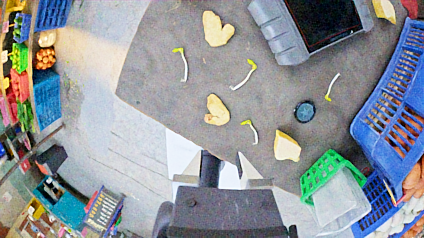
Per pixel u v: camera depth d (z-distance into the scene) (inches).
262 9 6.53
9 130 50.71
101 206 68.06
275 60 9.06
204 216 3.15
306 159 12.48
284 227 2.82
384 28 5.31
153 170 61.11
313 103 9.99
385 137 6.60
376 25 5.57
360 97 8.88
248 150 12.68
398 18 3.91
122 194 76.60
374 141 6.92
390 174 4.89
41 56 32.79
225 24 8.41
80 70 43.00
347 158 11.90
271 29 7.03
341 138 10.96
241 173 5.49
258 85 10.04
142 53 9.83
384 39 5.81
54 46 38.38
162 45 9.46
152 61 10.07
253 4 6.57
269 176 13.91
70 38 36.95
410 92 4.20
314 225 75.88
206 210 3.30
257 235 2.69
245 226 2.94
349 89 8.85
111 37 36.85
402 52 4.79
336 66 8.32
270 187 4.38
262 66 9.39
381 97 7.24
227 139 12.40
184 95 11.05
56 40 37.11
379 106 7.53
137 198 75.91
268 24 7.01
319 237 89.19
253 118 11.25
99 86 45.28
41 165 50.80
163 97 11.32
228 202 3.56
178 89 10.88
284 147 10.70
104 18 33.79
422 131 2.76
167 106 11.64
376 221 8.03
